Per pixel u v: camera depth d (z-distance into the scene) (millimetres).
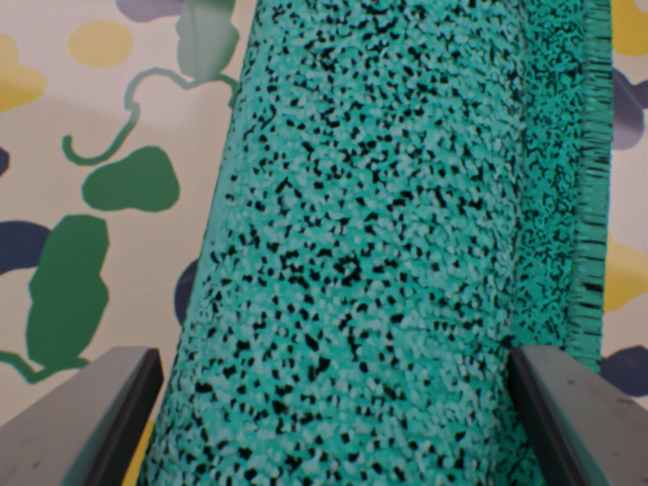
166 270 244
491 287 100
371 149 103
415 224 99
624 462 74
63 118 273
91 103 277
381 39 110
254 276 98
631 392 233
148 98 280
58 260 244
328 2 114
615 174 276
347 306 94
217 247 104
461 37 111
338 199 100
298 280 96
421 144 104
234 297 98
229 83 287
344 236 98
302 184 101
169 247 249
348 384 90
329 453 86
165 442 93
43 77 282
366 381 91
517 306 125
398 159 102
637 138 286
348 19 113
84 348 229
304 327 93
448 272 97
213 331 97
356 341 92
